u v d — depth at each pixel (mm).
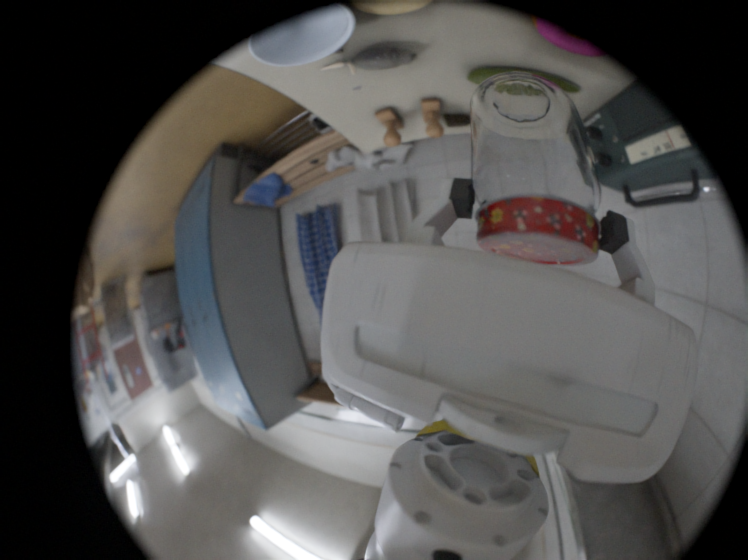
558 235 61
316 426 1707
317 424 1689
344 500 1703
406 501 63
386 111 190
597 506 209
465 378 74
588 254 69
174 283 1492
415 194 854
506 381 69
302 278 1175
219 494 1347
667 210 127
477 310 70
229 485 1550
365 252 87
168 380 1693
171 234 842
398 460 89
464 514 57
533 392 65
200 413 3025
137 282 939
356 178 874
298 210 1010
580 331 56
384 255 84
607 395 53
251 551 823
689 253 107
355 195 856
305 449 1999
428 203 859
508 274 66
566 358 58
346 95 140
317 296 1126
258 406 931
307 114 533
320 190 935
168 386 1676
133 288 941
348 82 112
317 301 1141
